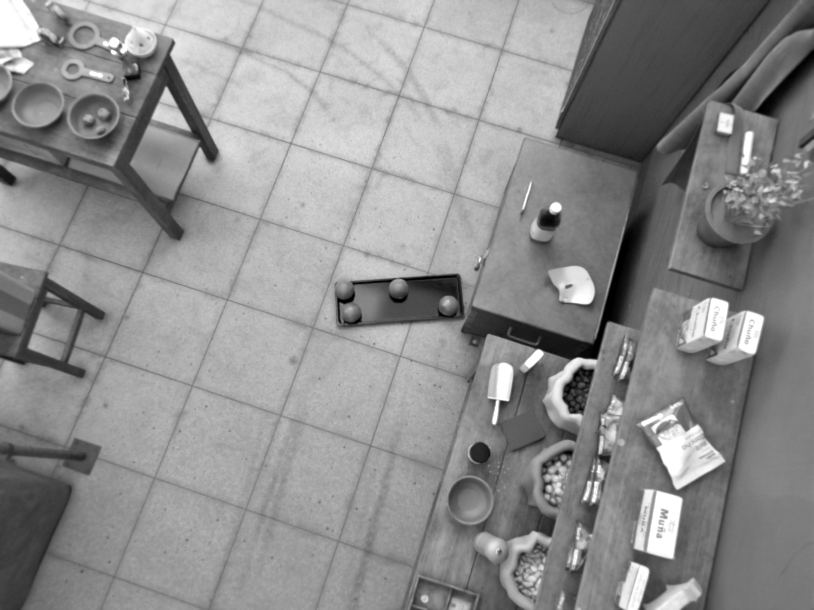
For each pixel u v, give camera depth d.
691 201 1.690
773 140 1.736
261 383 2.902
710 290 1.846
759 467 1.314
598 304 2.542
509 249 2.590
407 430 2.863
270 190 3.122
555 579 1.655
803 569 1.088
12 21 2.399
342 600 2.695
